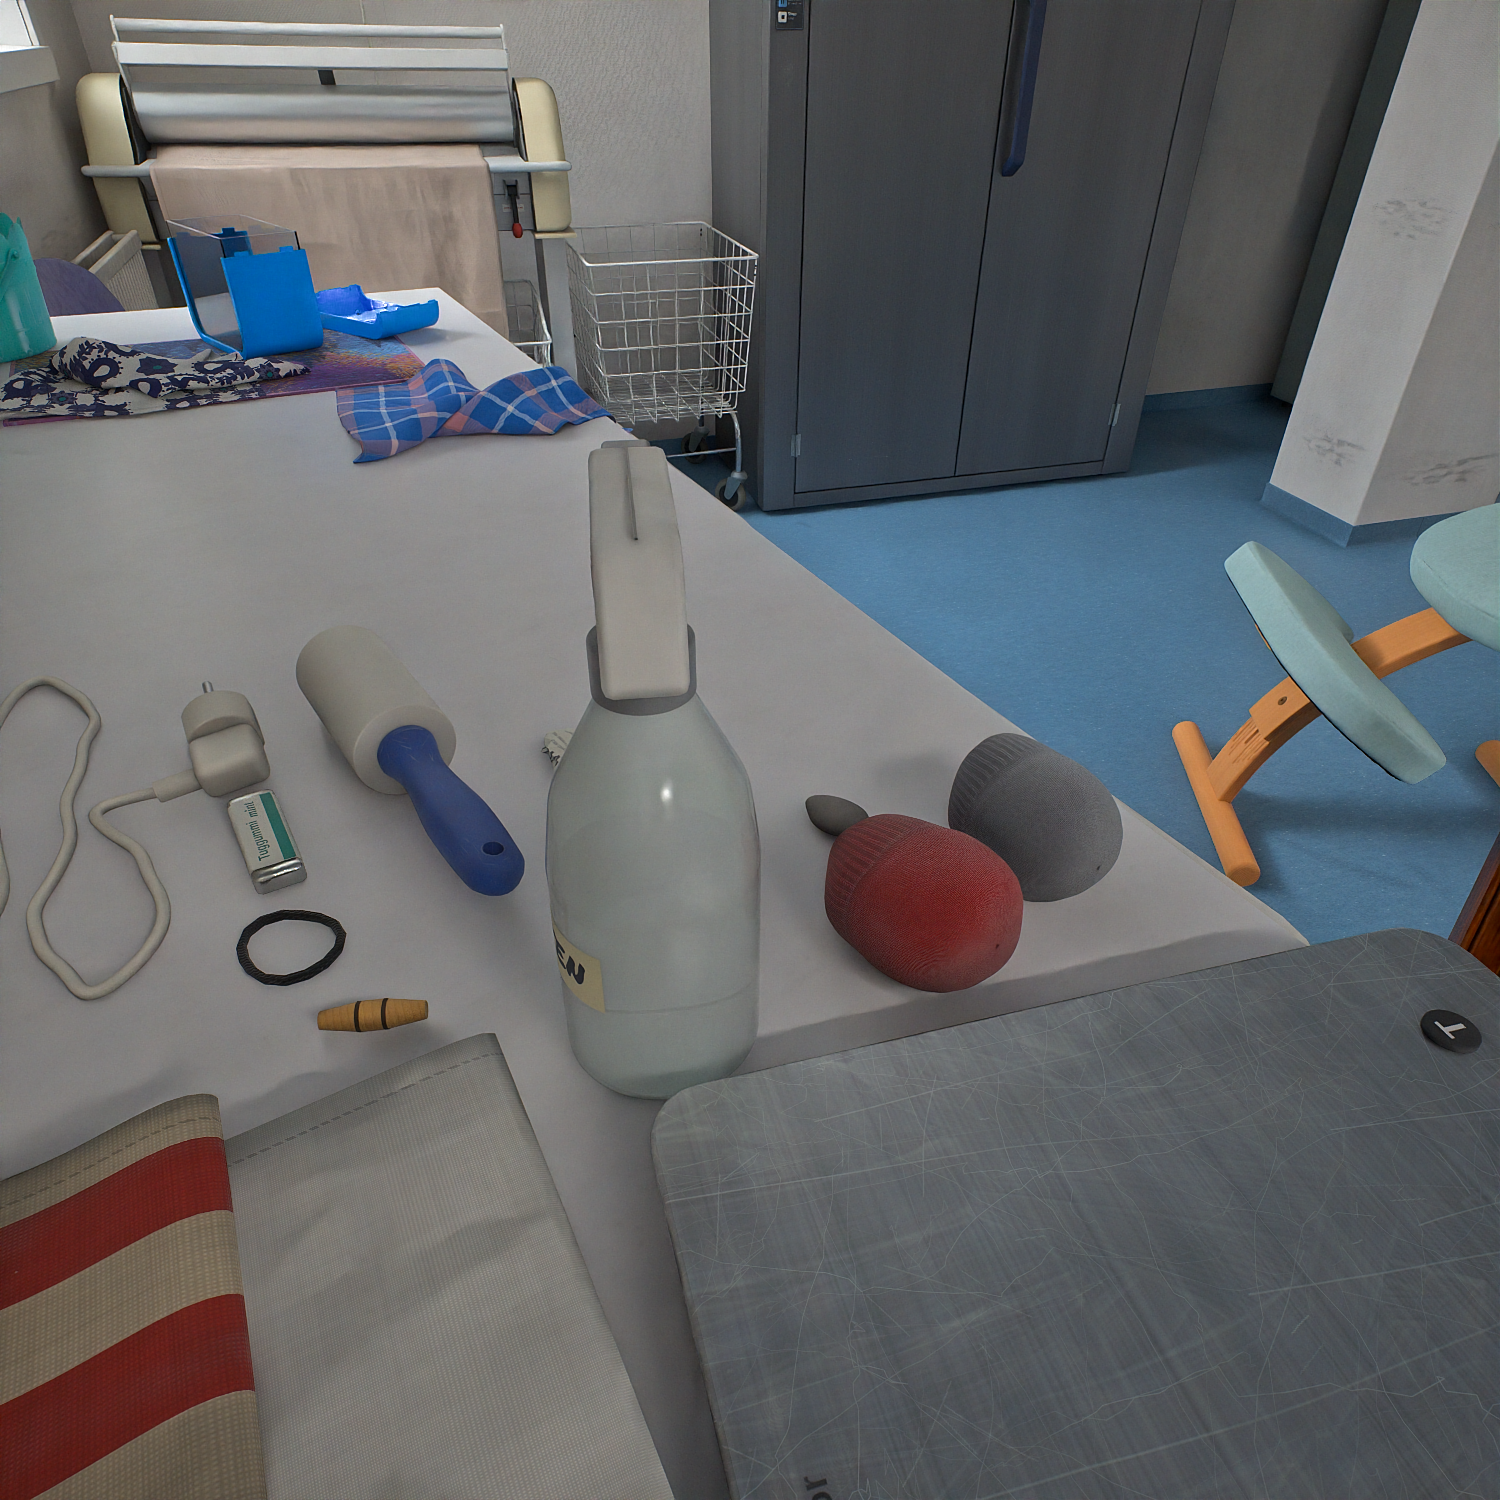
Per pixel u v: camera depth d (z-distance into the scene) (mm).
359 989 432
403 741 513
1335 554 2865
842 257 2725
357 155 2440
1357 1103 352
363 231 2405
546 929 461
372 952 449
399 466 934
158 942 449
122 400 1055
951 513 3106
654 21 2828
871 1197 322
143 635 677
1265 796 1976
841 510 3123
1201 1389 279
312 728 590
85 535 804
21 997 429
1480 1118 348
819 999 428
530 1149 338
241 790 543
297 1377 287
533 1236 314
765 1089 354
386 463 940
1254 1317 294
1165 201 2882
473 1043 371
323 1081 395
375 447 936
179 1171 325
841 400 2936
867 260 2747
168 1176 324
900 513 3105
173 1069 400
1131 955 450
